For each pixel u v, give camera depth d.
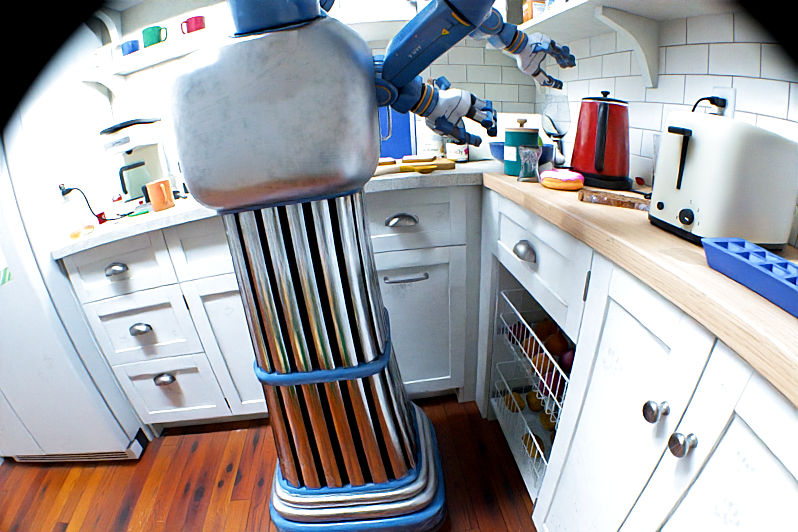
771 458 0.268
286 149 0.488
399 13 0.931
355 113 0.486
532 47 0.654
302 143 0.487
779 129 0.446
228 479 1.246
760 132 0.336
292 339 0.713
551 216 0.650
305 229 0.603
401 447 0.917
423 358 1.382
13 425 1.039
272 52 0.395
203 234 0.993
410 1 0.909
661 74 0.704
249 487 1.219
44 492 1.104
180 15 0.966
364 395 0.805
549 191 0.745
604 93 0.733
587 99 0.733
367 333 0.743
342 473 0.943
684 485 0.392
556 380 0.911
